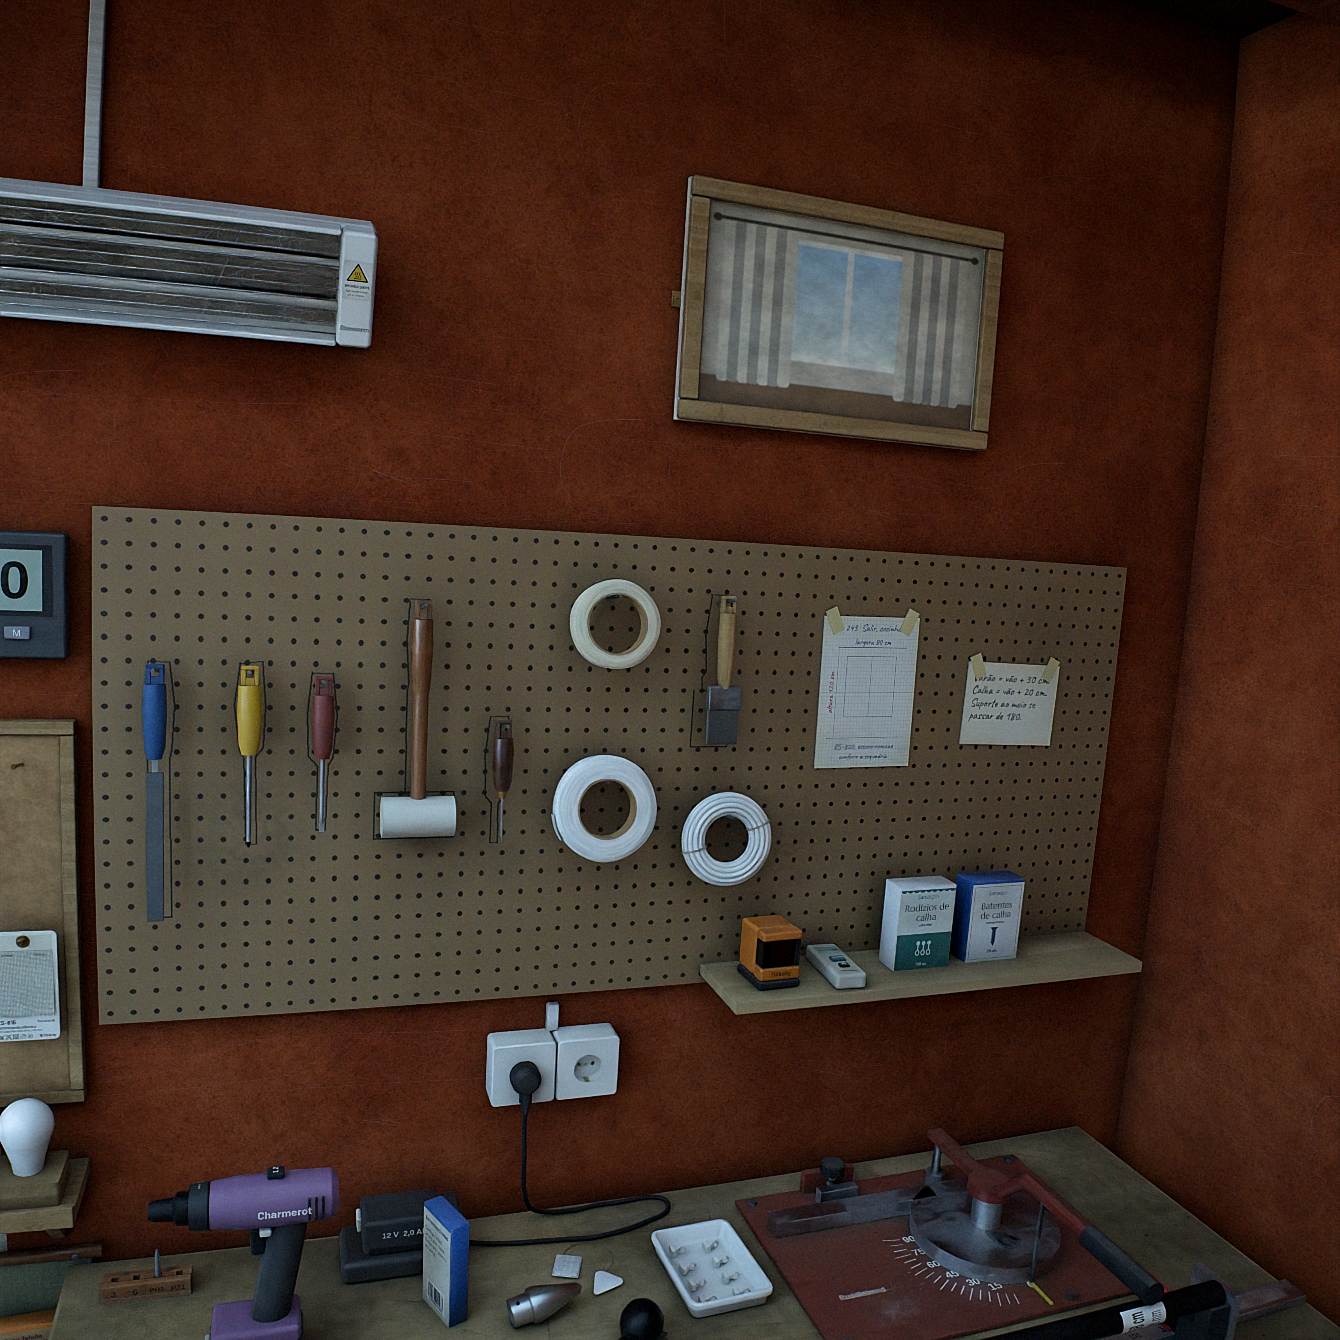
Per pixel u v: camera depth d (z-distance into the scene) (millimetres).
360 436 1258
